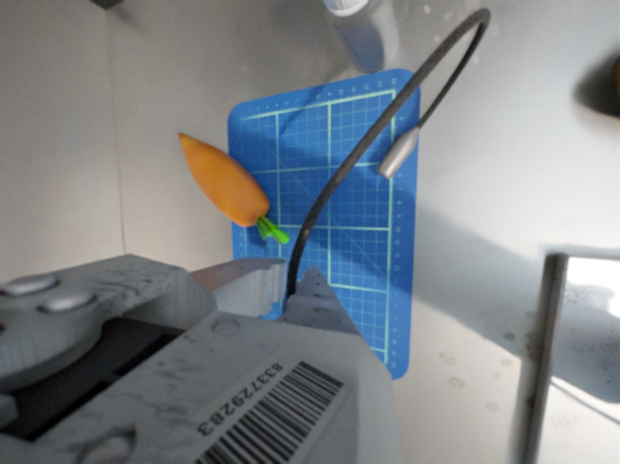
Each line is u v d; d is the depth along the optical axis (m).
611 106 0.140
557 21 0.146
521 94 0.156
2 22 0.238
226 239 0.268
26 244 0.263
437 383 0.195
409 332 0.196
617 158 0.142
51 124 0.273
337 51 0.199
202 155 0.212
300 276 0.231
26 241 0.263
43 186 0.271
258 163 0.236
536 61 0.151
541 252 0.160
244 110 0.236
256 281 0.090
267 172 0.233
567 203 0.152
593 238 0.149
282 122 0.221
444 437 0.197
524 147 0.158
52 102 0.272
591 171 0.147
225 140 0.254
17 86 0.249
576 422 0.150
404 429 0.210
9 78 0.244
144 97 0.297
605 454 0.147
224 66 0.245
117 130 0.325
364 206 0.199
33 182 0.264
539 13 0.148
